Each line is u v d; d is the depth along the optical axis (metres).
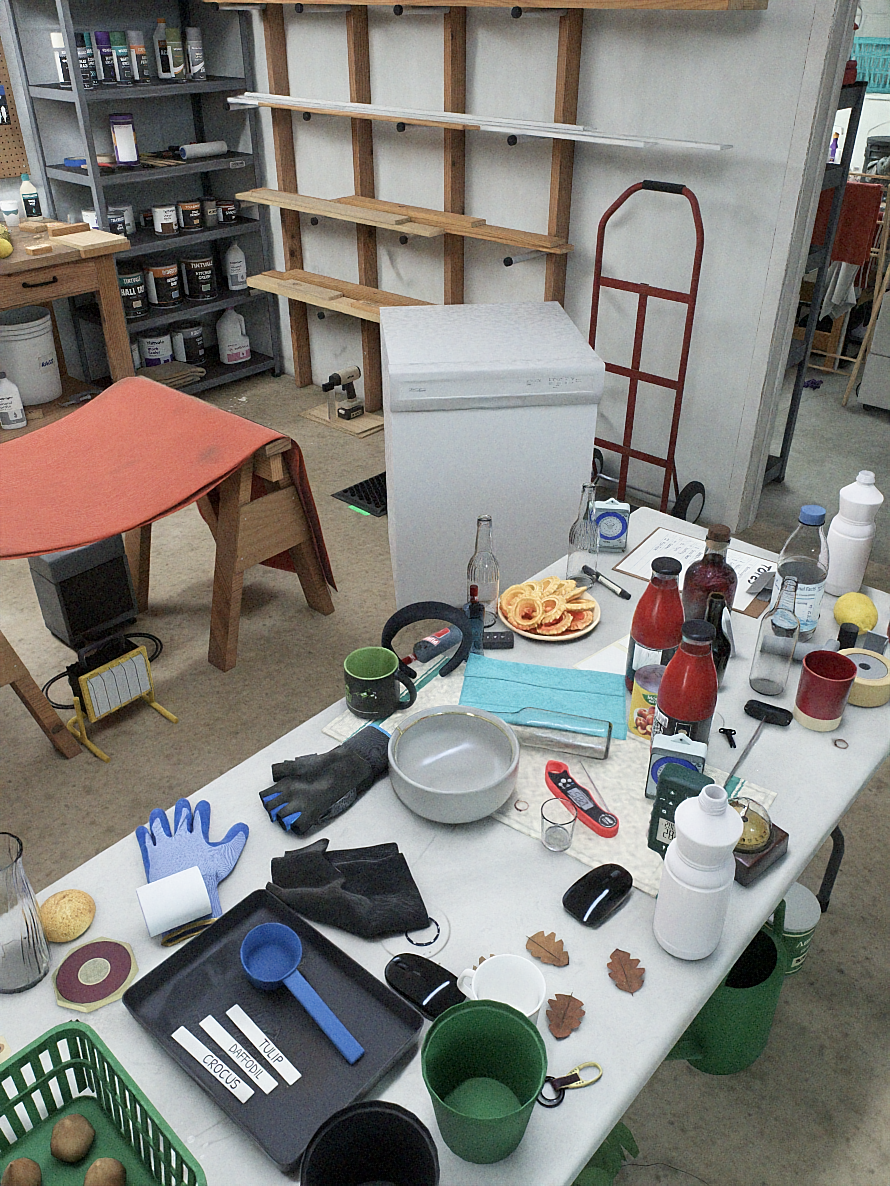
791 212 3.030
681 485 3.742
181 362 4.823
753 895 1.290
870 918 2.152
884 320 4.449
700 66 3.047
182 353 4.949
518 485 2.910
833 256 4.486
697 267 3.086
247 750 2.627
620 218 3.452
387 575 3.404
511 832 1.386
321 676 2.907
